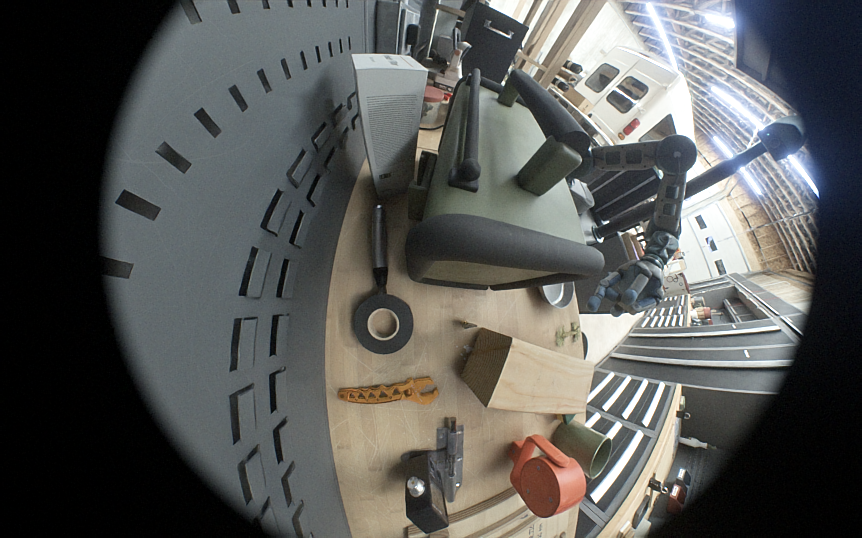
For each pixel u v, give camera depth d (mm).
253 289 57
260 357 51
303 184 116
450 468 95
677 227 196
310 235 136
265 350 57
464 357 196
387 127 148
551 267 71
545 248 66
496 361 146
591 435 110
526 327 245
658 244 209
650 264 190
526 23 627
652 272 170
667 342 827
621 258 756
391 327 187
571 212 111
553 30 2153
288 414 51
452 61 430
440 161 94
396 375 158
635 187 413
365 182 268
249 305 54
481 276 151
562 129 65
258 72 58
